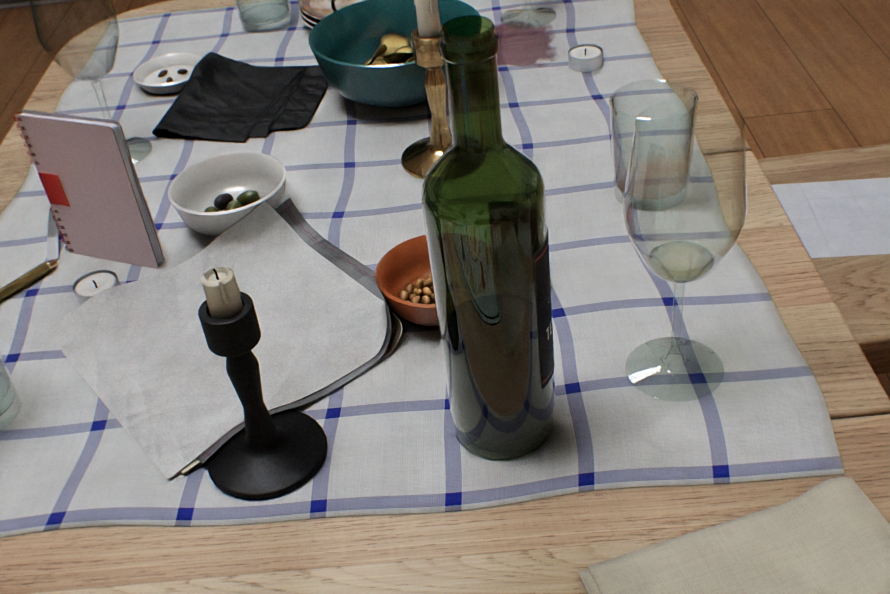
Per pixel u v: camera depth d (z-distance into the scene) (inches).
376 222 37.19
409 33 46.89
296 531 26.28
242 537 26.30
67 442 29.67
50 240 37.87
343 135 42.64
